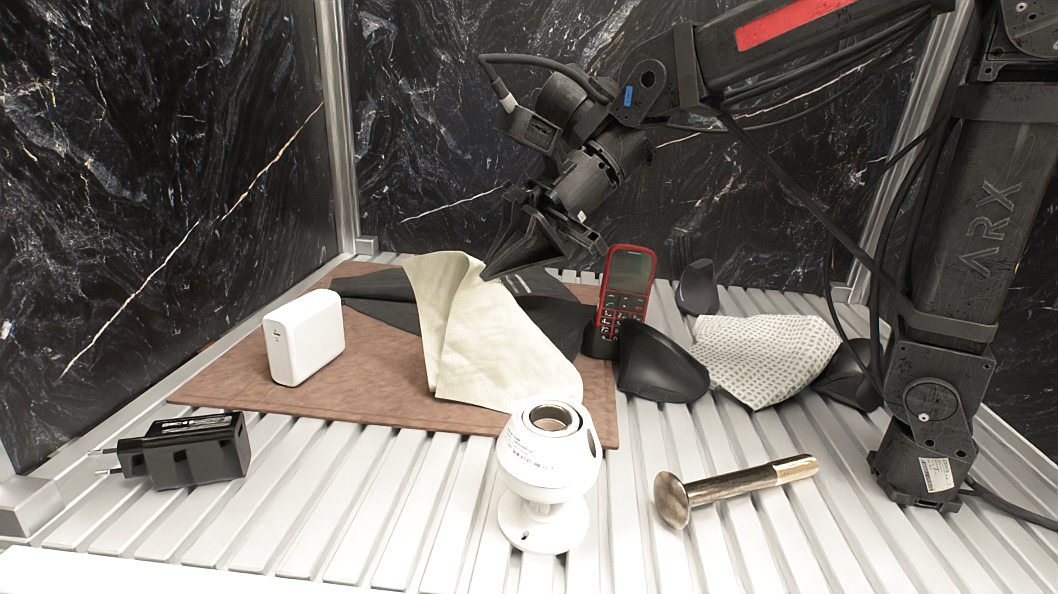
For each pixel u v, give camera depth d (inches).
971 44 25.64
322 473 15.88
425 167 32.11
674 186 31.47
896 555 15.16
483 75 29.71
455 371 19.14
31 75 14.11
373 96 30.62
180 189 19.79
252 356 21.30
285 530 13.91
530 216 17.39
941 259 14.23
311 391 19.42
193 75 19.86
